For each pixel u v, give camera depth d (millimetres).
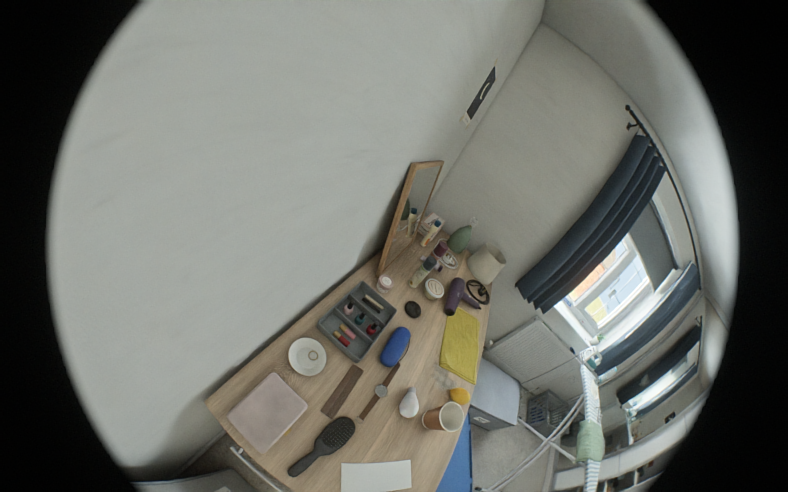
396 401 488
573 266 933
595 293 1085
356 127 261
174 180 89
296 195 254
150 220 80
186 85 54
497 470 808
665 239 496
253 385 346
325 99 180
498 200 1140
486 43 333
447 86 380
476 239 1315
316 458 277
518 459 895
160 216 89
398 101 291
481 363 1271
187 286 150
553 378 1254
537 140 867
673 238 395
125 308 62
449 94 421
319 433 339
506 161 1019
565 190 884
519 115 860
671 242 439
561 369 1189
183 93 56
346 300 667
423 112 391
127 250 61
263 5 50
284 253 315
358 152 312
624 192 572
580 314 1213
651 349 572
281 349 453
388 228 857
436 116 462
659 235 539
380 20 133
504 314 1413
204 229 146
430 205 1385
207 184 124
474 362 701
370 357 562
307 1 70
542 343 1219
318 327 539
